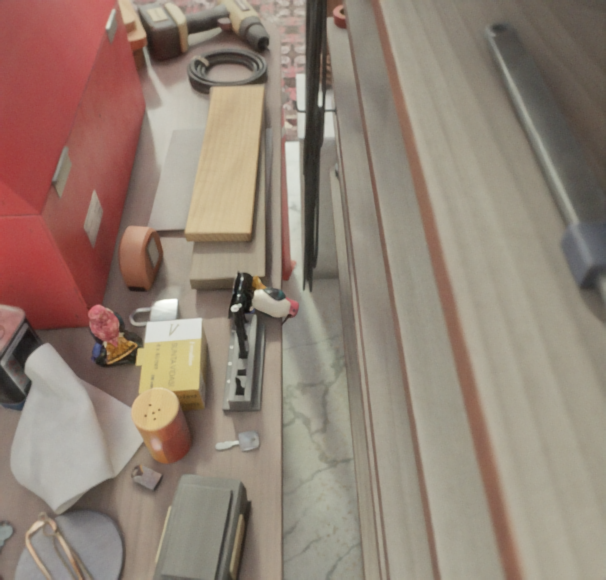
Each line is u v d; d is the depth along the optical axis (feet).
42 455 1.893
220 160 2.857
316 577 3.924
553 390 0.663
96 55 2.569
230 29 3.993
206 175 2.785
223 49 3.748
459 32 1.214
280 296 2.348
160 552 1.690
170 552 1.663
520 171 0.917
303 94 4.818
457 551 1.041
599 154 0.941
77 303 2.273
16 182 1.849
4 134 1.870
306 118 2.130
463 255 0.802
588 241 0.739
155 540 1.860
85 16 2.592
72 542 1.829
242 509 1.827
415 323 1.370
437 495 1.107
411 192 1.672
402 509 1.618
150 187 2.988
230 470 2.004
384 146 1.815
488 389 0.666
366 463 2.918
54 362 1.945
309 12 1.997
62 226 2.081
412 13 1.273
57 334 2.396
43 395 2.045
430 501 1.100
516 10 1.273
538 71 1.108
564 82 1.081
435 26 1.233
